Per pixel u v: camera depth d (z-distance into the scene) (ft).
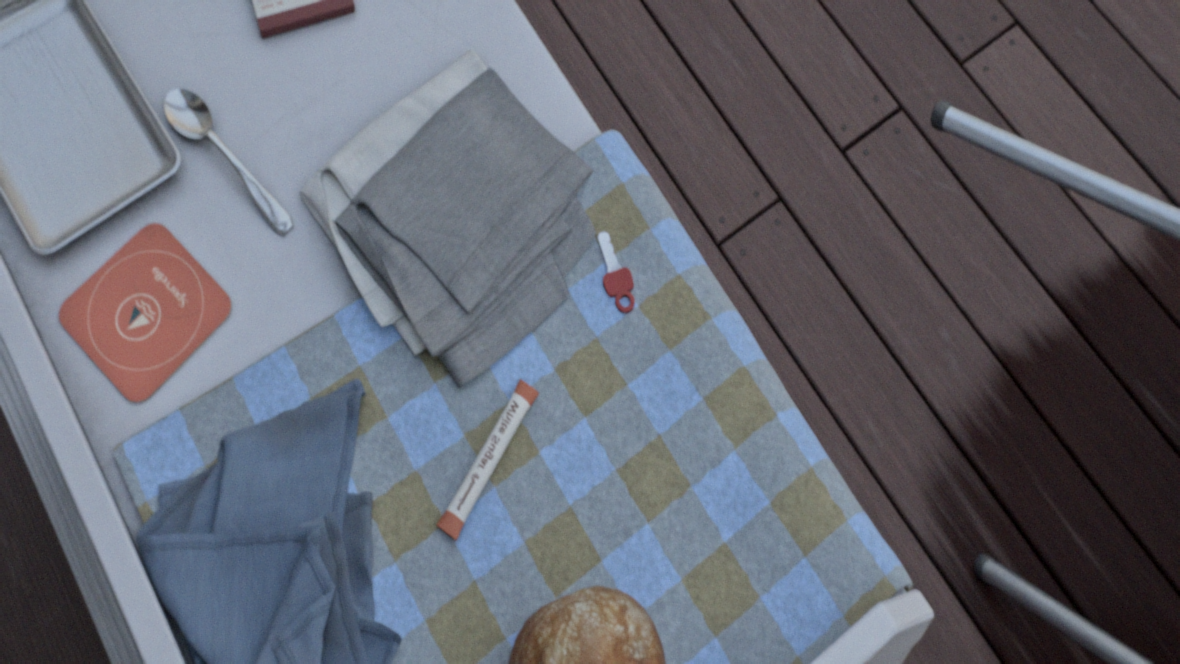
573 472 2.999
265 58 3.440
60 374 3.047
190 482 2.929
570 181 3.289
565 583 2.891
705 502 2.986
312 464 2.967
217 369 3.072
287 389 3.046
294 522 2.898
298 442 2.974
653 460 3.022
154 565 2.787
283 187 3.283
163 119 3.345
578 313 3.167
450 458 2.996
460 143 3.294
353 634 2.733
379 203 3.195
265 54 3.445
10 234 3.188
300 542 2.821
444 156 3.276
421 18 3.522
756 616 2.885
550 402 3.067
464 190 3.233
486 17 3.536
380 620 2.835
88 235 3.198
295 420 2.974
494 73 3.407
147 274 3.157
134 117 3.326
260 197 3.243
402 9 3.531
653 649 2.691
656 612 2.876
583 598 2.701
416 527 2.925
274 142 3.336
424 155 3.271
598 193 3.297
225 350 3.092
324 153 3.331
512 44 3.504
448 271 3.135
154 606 2.606
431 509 2.944
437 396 3.058
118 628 5.137
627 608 2.692
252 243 3.213
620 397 3.082
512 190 3.238
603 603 2.687
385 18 3.516
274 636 2.731
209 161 3.302
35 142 3.280
